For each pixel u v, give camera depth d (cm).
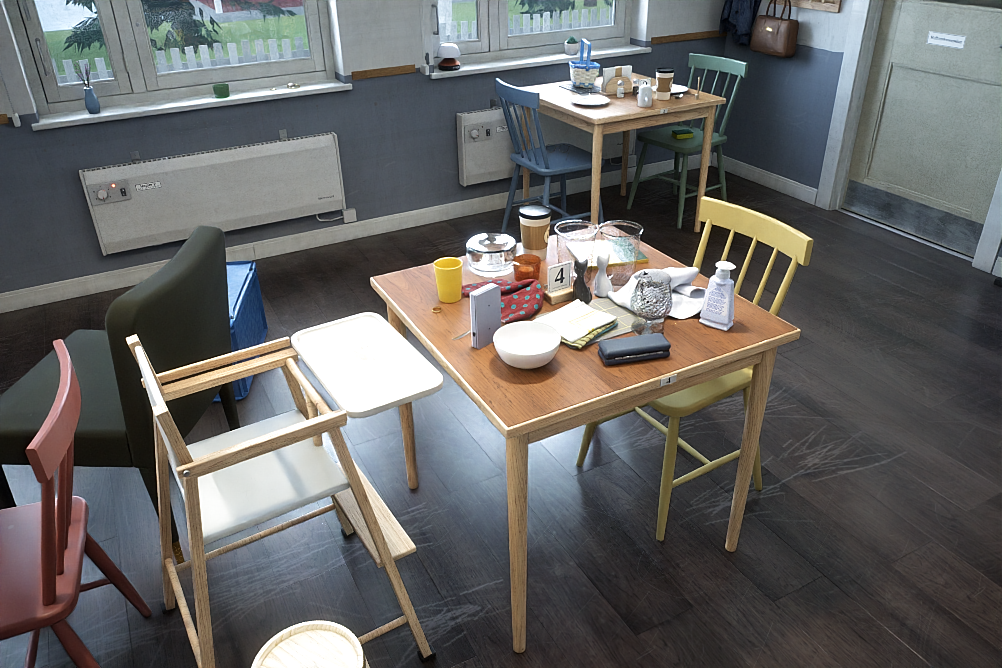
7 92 322.0
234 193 376.2
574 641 193.4
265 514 157.1
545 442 264.5
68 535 165.9
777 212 449.9
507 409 155.1
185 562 199.3
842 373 298.4
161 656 191.6
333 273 387.9
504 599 205.5
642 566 214.7
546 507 236.3
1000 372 296.7
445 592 208.0
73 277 366.7
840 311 342.5
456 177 441.6
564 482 246.2
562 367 168.5
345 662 152.7
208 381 170.5
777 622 197.0
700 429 269.1
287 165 382.7
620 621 198.5
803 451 257.3
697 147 413.4
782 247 211.0
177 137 361.7
